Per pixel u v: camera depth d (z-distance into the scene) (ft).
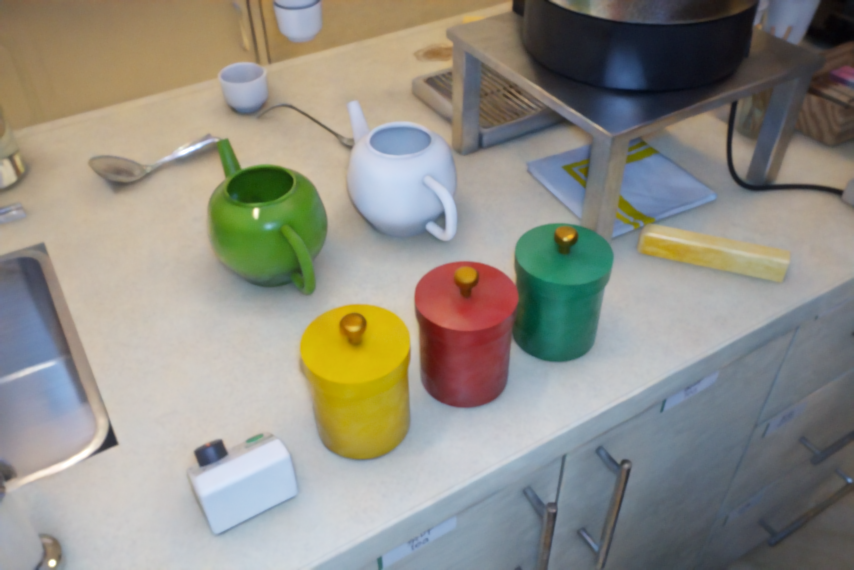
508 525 2.617
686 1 2.451
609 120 2.550
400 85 3.949
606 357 2.508
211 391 2.425
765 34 3.029
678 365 2.477
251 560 1.993
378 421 2.114
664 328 2.604
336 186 3.271
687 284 2.769
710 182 3.250
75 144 3.558
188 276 2.844
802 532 5.272
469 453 2.233
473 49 3.002
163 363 2.518
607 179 2.623
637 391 2.400
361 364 2.019
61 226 3.087
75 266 2.897
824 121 3.415
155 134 3.616
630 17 2.502
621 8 2.493
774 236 2.969
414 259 2.898
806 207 3.107
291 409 2.365
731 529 4.144
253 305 2.721
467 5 9.579
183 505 2.119
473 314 2.154
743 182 3.154
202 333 2.619
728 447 3.349
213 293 2.772
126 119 3.726
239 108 3.715
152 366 2.509
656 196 3.156
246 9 8.245
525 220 3.071
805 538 5.238
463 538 2.492
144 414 2.360
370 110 3.759
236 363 2.513
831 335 3.215
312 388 2.106
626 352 2.524
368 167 2.797
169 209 3.163
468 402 2.329
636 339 2.567
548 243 2.386
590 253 2.347
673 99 2.650
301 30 3.621
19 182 3.328
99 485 2.172
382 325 2.127
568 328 2.381
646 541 3.500
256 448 2.026
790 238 2.959
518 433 2.284
